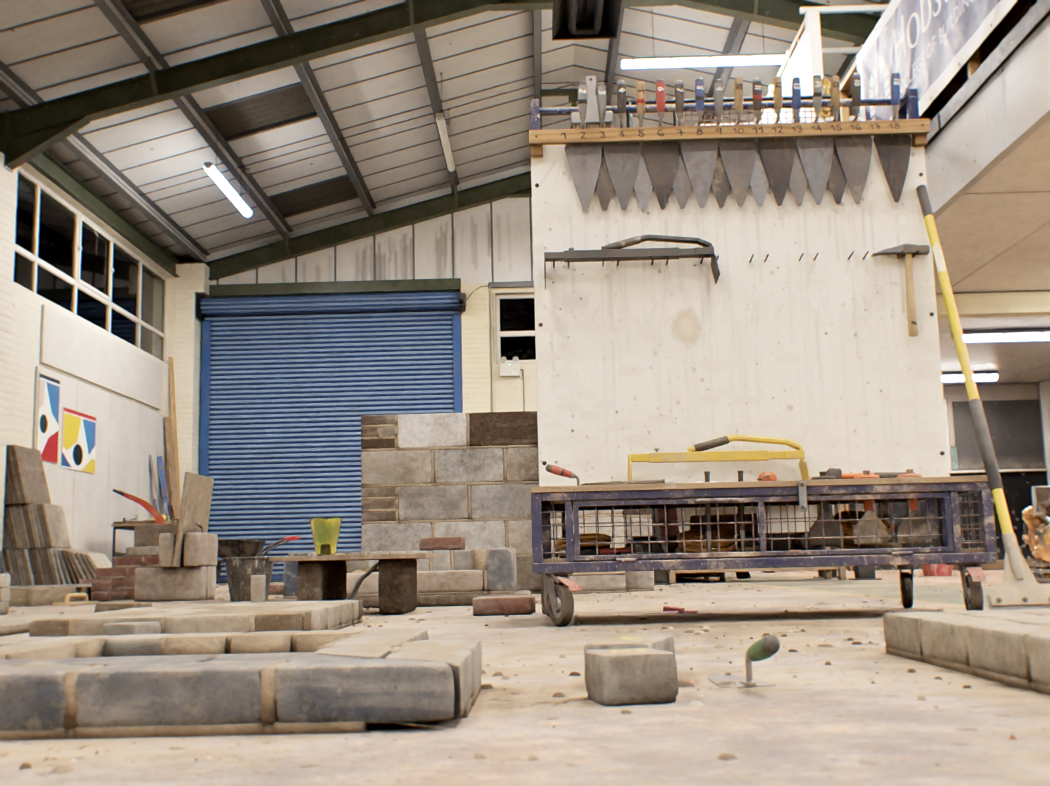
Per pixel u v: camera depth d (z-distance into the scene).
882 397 3.721
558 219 3.825
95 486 13.975
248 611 3.119
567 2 10.709
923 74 7.080
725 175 3.822
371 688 1.319
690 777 0.998
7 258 11.493
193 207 15.817
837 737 1.198
